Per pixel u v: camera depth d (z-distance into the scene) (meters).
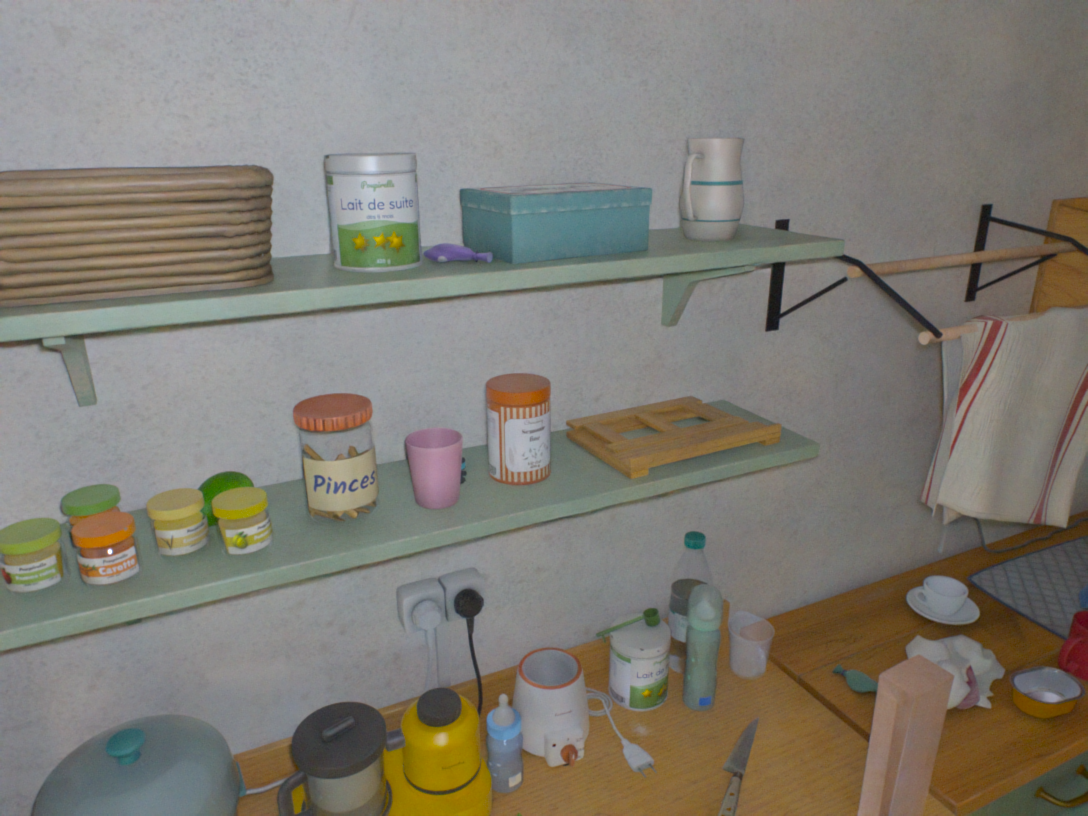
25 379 0.897
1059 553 1.782
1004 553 1.798
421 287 0.829
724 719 1.277
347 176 0.835
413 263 0.890
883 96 1.321
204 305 0.741
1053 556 1.770
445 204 1.049
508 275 0.869
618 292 1.210
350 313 1.037
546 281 0.891
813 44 1.228
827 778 1.161
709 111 1.183
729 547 1.492
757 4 1.163
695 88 1.160
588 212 0.936
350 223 0.852
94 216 0.708
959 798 1.149
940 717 1.007
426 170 1.024
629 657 1.267
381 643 1.215
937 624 1.547
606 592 1.389
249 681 1.136
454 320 1.105
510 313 1.140
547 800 1.127
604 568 1.369
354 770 0.977
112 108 0.855
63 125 0.840
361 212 0.845
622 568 1.388
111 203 0.711
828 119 1.285
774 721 1.272
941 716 1.008
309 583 1.131
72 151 0.851
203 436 1.003
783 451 1.148
